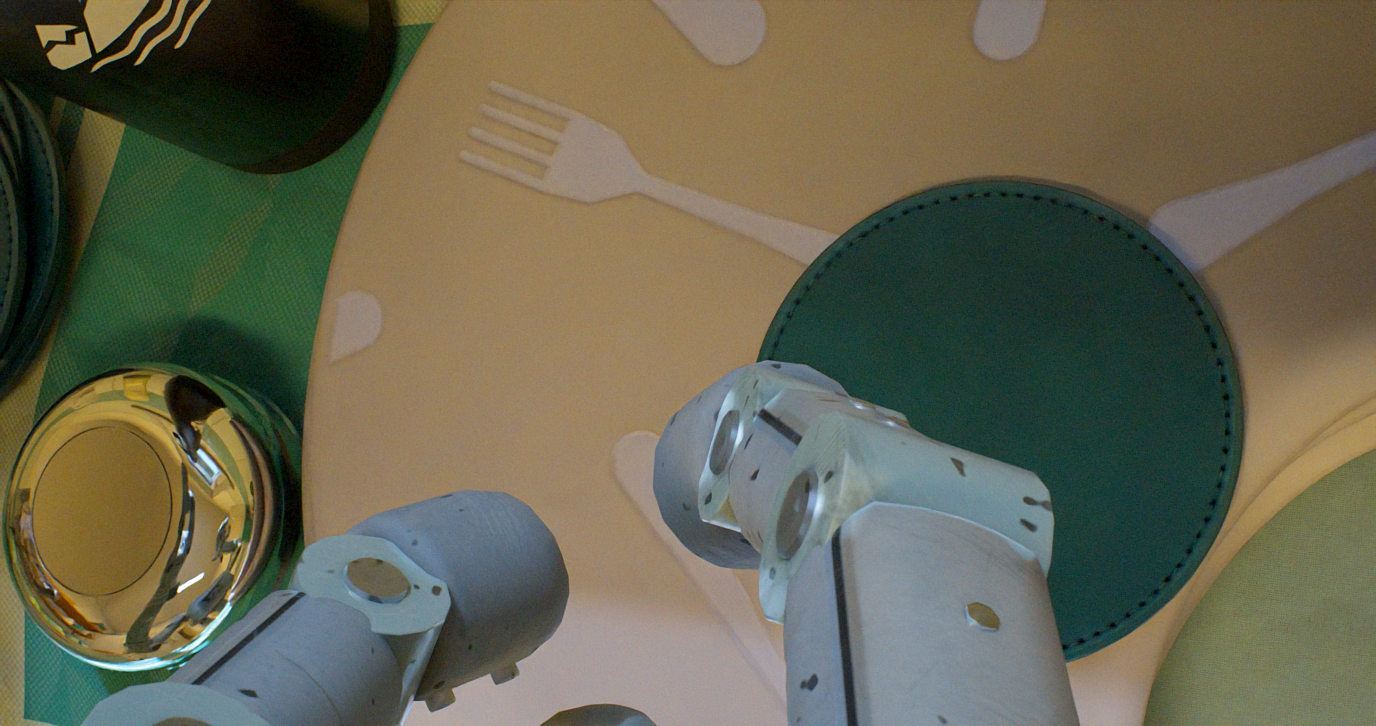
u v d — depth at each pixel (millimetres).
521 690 381
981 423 351
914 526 106
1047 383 348
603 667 376
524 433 390
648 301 384
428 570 152
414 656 147
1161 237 348
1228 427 335
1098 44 357
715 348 377
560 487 385
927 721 92
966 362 354
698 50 388
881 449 111
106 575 411
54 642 424
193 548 406
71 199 479
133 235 470
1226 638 359
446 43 410
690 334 379
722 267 379
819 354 365
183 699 127
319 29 412
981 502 112
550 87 399
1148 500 338
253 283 454
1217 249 344
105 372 429
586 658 377
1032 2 363
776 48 381
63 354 473
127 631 410
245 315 453
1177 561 335
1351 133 337
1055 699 98
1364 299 332
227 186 462
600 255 389
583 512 382
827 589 105
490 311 397
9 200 457
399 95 413
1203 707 359
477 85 406
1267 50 345
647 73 391
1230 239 343
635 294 385
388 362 404
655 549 375
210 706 128
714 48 387
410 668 147
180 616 408
